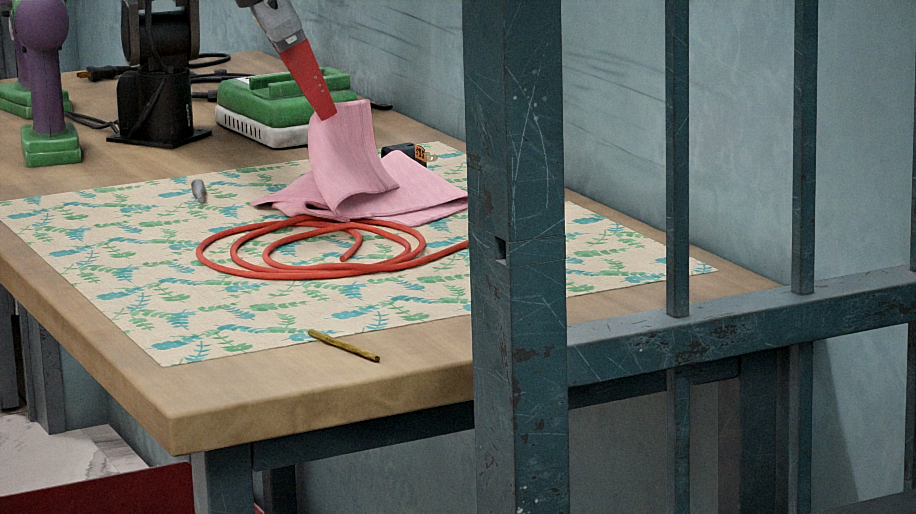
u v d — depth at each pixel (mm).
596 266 2046
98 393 4256
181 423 1702
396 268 2047
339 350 1835
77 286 2035
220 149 2557
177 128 2587
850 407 1916
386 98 2765
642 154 2187
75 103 2833
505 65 1341
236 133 2636
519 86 1348
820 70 1882
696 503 2191
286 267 2057
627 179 2223
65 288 2034
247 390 1746
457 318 1909
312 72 2199
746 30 1979
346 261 2088
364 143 2265
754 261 2025
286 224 2201
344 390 1757
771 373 1986
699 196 2098
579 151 2309
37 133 2515
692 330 1460
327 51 2926
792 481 1554
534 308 1391
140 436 4078
